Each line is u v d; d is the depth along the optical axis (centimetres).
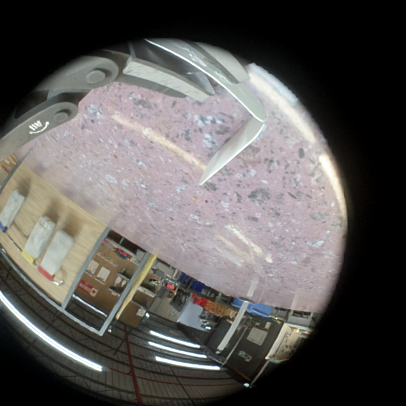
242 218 13.5
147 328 635.7
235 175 9.8
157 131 9.8
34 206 120.8
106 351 297.0
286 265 15.3
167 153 11.5
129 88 7.0
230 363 399.6
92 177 24.3
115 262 341.9
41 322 230.1
